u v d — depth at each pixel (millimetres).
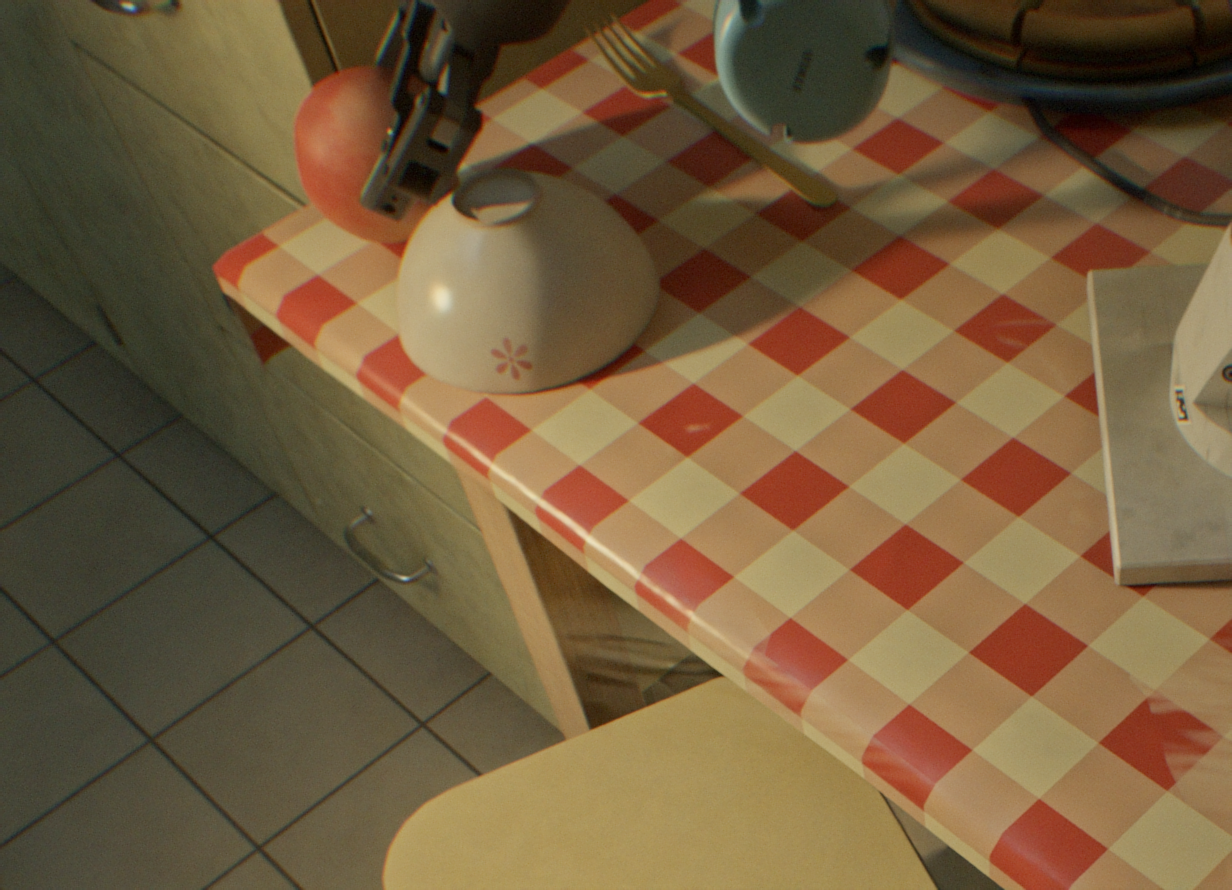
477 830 1001
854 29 549
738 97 568
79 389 1951
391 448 1301
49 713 1679
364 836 1573
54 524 1828
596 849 988
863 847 979
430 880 983
